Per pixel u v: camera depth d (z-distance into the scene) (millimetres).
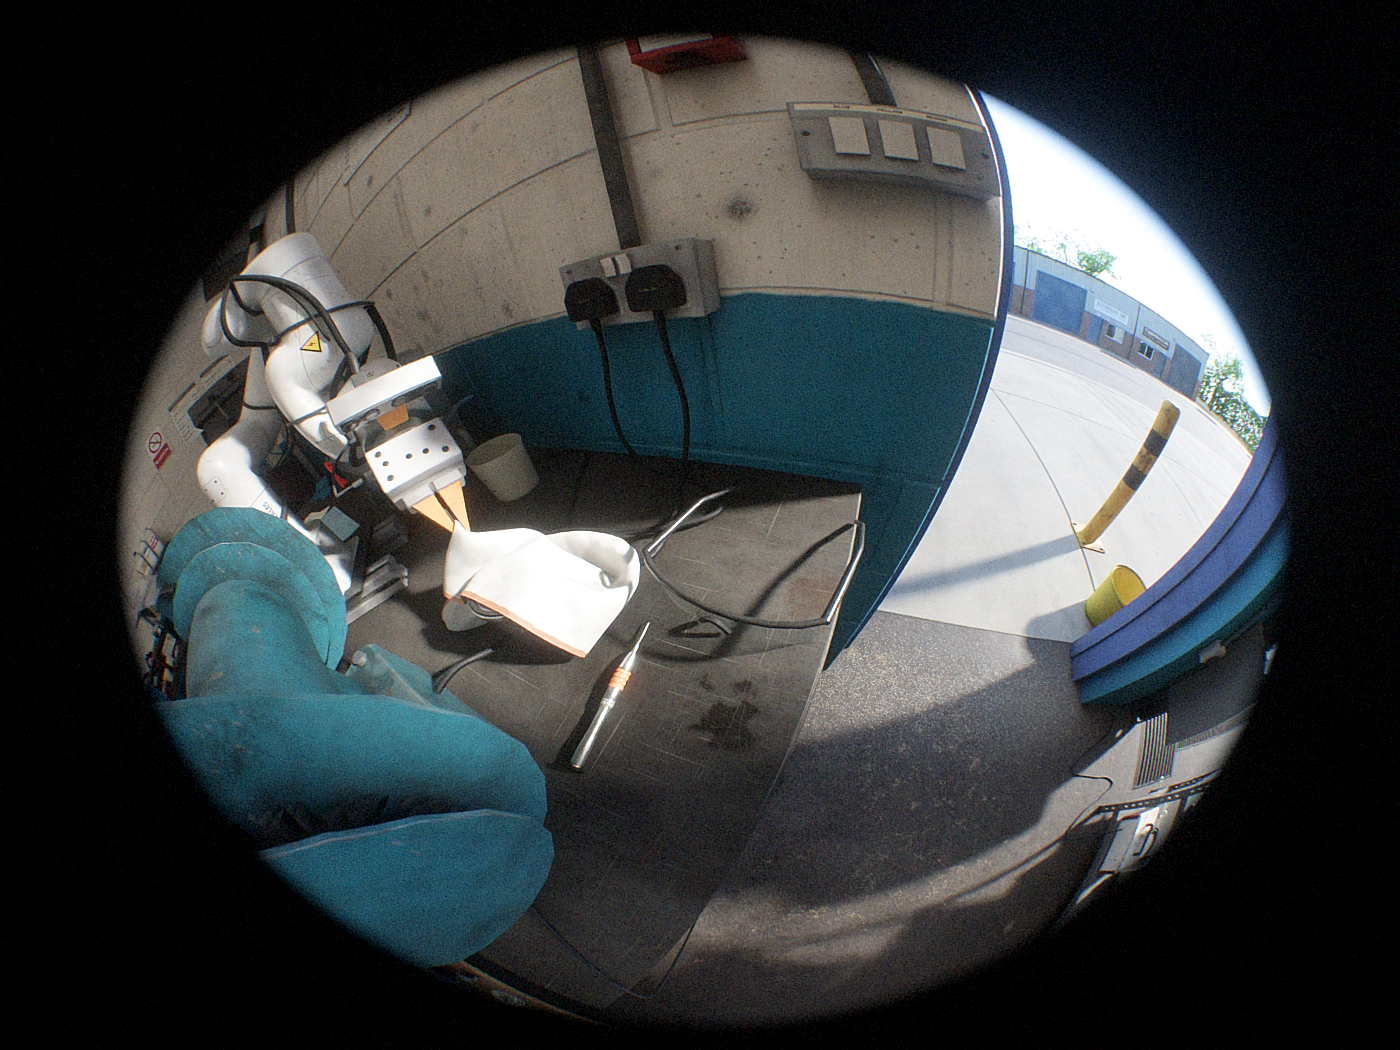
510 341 396
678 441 464
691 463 435
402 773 54
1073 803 376
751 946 311
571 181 175
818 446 389
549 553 264
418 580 344
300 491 1142
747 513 357
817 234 190
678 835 151
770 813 710
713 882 121
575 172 164
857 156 91
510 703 231
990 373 299
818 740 863
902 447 342
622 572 297
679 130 112
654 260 222
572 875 123
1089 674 663
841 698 951
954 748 736
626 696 233
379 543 371
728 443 436
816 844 606
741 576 301
